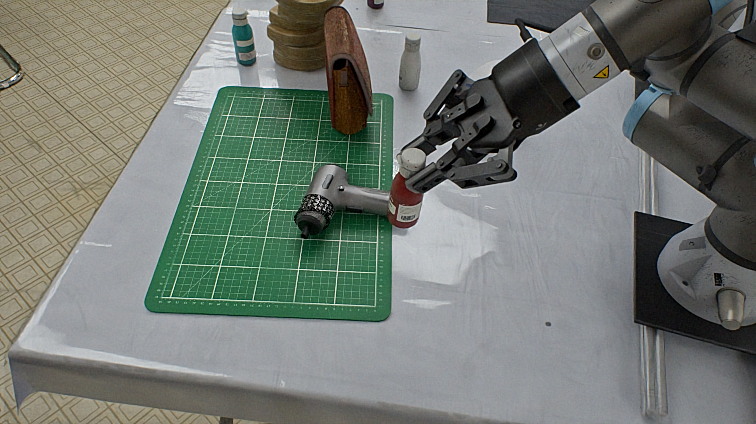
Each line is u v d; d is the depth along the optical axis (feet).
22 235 5.509
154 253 2.425
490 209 2.665
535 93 1.577
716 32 1.623
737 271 2.047
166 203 2.617
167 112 3.048
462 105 1.766
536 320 2.273
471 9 3.891
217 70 3.318
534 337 2.222
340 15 2.847
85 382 2.214
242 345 2.154
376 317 2.243
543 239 2.554
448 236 2.546
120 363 2.091
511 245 2.525
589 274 2.434
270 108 3.088
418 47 3.063
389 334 2.206
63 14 8.146
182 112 3.053
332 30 2.770
